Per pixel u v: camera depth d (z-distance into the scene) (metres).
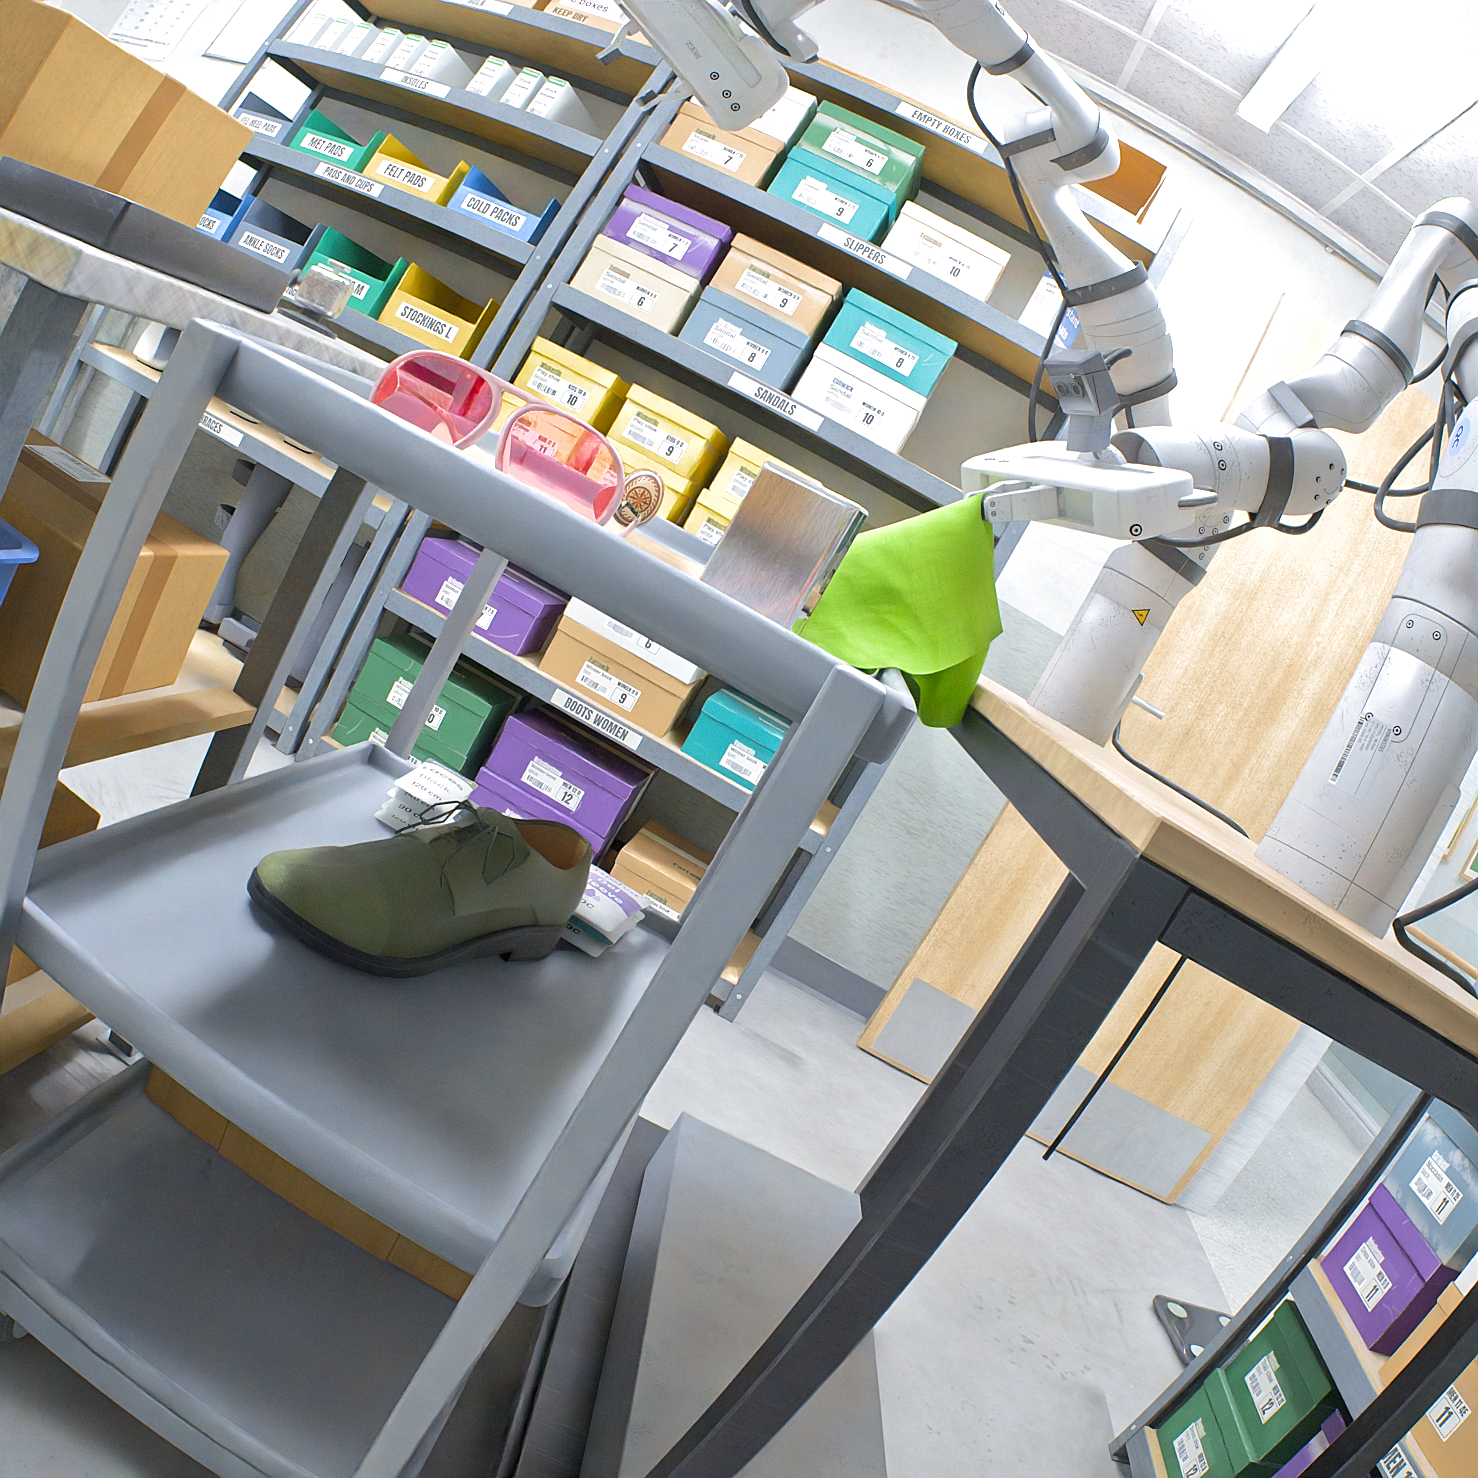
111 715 0.942
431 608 2.431
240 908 0.790
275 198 2.778
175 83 0.717
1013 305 2.648
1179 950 0.417
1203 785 2.526
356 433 0.531
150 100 0.702
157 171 0.789
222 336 0.510
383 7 2.533
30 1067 1.099
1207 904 0.414
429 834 0.885
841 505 0.693
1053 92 0.978
